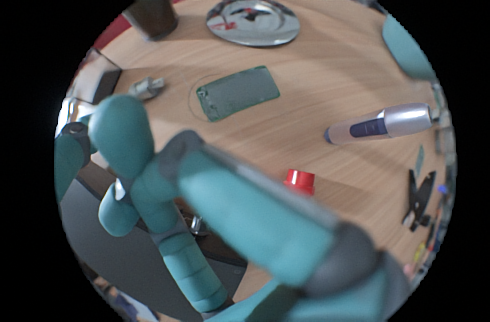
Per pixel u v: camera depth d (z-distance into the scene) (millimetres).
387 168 200
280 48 165
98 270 76
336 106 179
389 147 199
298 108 172
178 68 150
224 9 140
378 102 191
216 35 153
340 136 141
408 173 215
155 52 142
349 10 178
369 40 187
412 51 123
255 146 169
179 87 153
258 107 166
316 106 175
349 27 178
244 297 179
